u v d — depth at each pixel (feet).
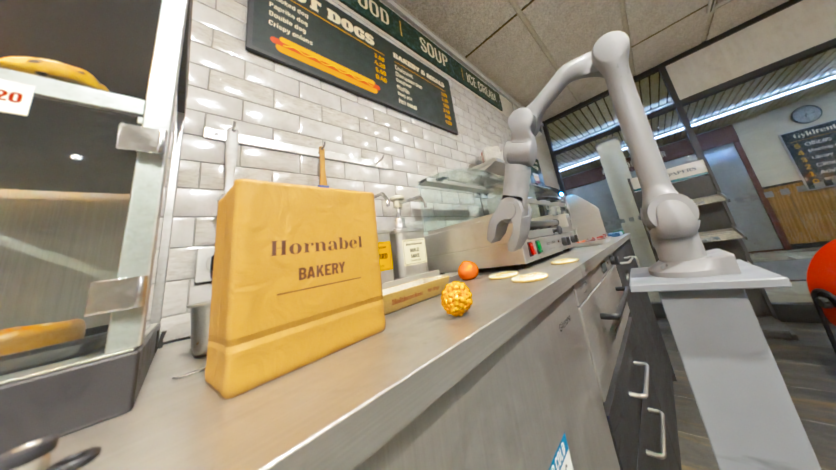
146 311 0.742
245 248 0.731
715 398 1.135
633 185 8.713
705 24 7.072
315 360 0.798
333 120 3.128
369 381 0.589
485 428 0.784
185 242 1.871
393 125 3.925
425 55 5.203
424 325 0.989
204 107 2.183
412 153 4.079
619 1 5.888
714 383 1.141
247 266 0.723
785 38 6.796
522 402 0.965
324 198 0.969
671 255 1.323
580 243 3.753
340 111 3.259
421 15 5.332
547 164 10.180
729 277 1.104
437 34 5.860
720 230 7.106
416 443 0.603
